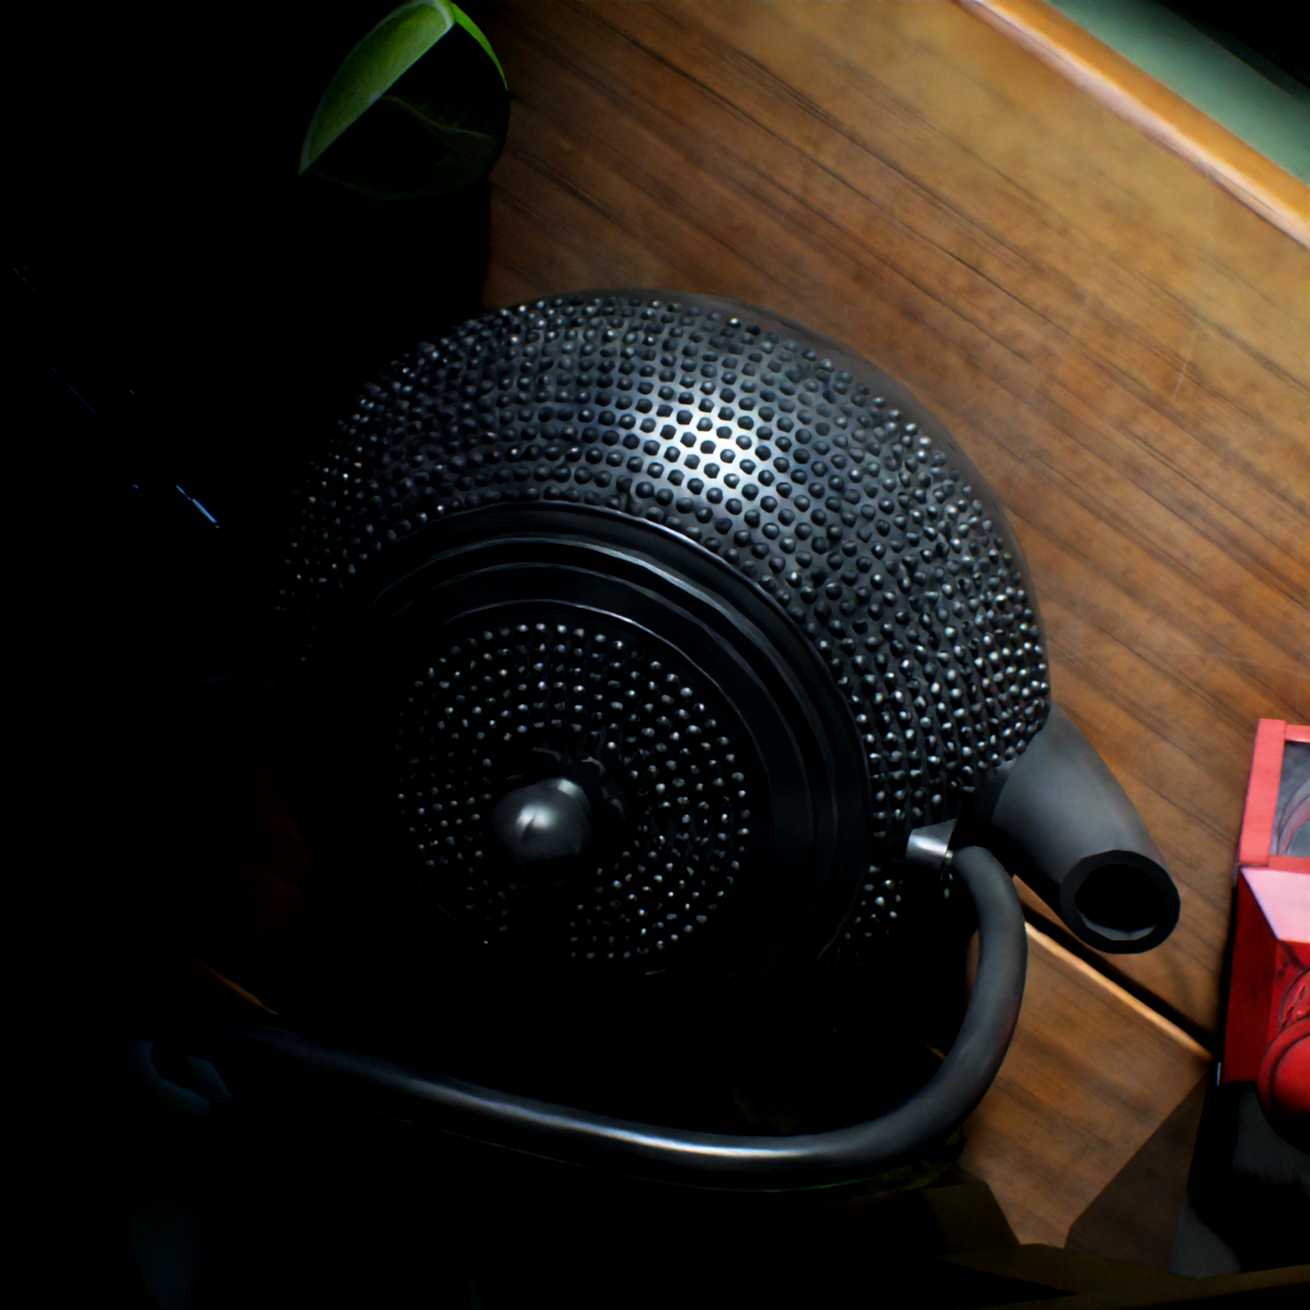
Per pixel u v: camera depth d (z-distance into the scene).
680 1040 0.482
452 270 0.538
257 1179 0.667
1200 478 0.505
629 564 0.435
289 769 0.486
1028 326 0.503
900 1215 0.164
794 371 0.450
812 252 0.511
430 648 0.454
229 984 0.646
